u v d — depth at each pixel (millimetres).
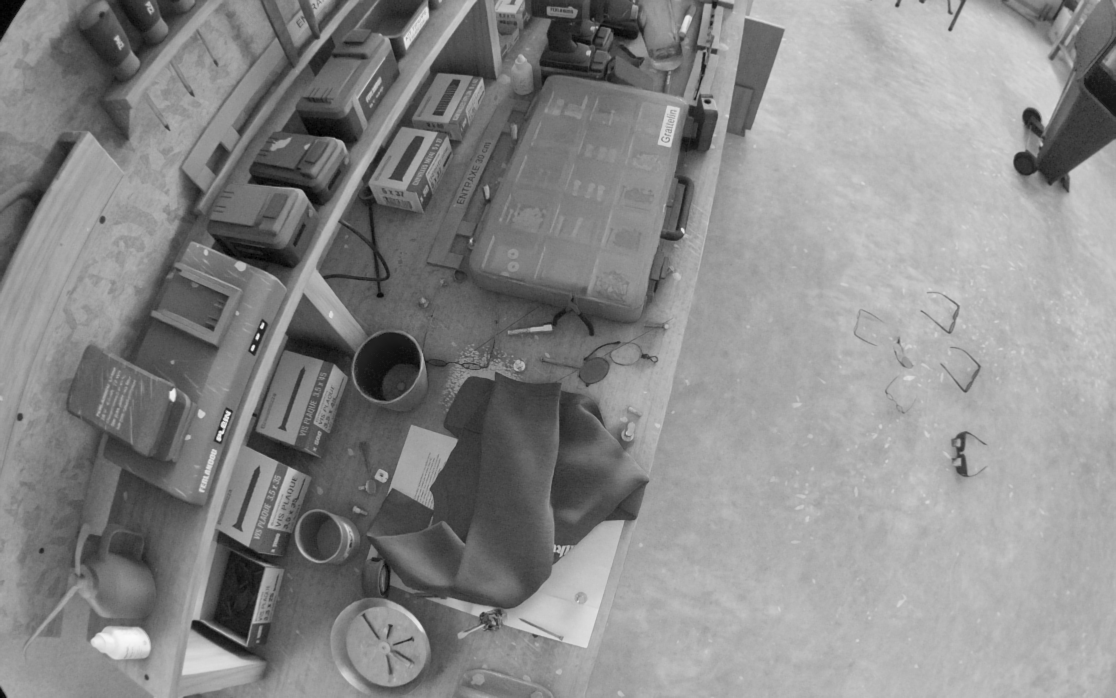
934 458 1700
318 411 822
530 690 731
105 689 556
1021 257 1975
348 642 750
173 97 505
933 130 2201
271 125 774
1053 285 1933
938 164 2128
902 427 1740
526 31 1177
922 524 1627
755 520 1654
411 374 896
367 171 1076
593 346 918
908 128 2194
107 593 438
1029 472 1664
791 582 1587
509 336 924
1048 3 2635
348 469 853
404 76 762
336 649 728
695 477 1702
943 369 1806
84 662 518
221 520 739
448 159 1031
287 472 769
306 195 670
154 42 406
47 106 326
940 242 1986
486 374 903
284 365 842
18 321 329
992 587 1533
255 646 752
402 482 847
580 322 931
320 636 764
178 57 484
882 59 2362
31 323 347
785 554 1617
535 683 744
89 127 396
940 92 2304
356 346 877
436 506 830
